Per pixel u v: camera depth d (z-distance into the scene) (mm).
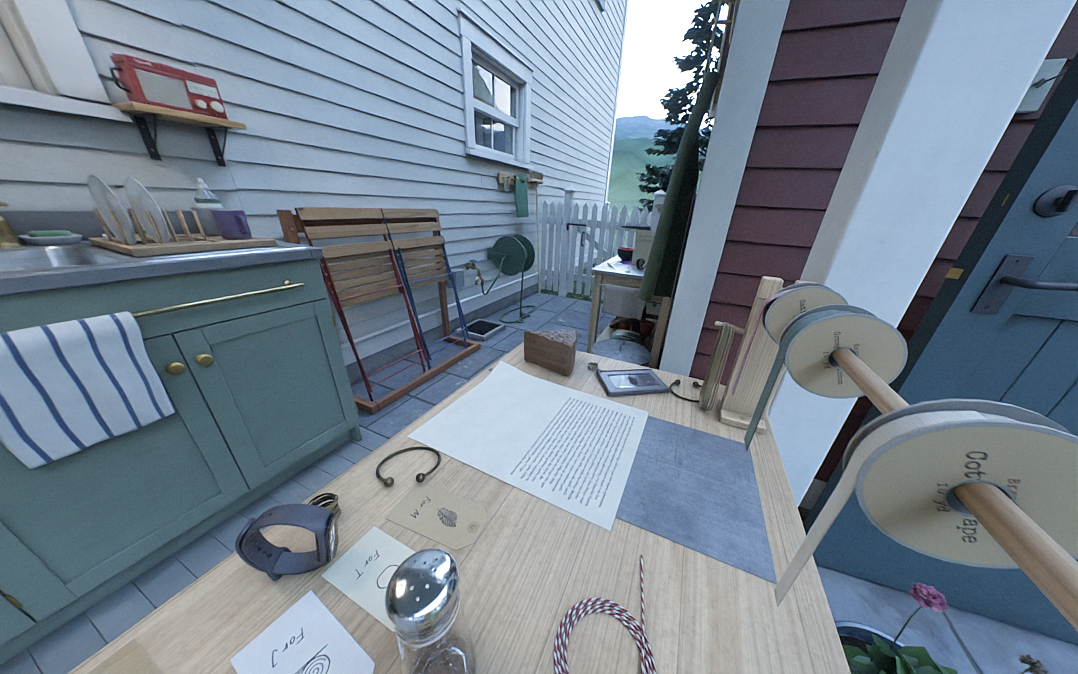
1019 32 356
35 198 890
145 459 844
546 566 271
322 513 248
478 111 2541
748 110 851
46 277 640
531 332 583
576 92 3899
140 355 755
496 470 363
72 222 937
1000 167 723
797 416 600
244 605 234
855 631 689
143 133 1027
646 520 315
